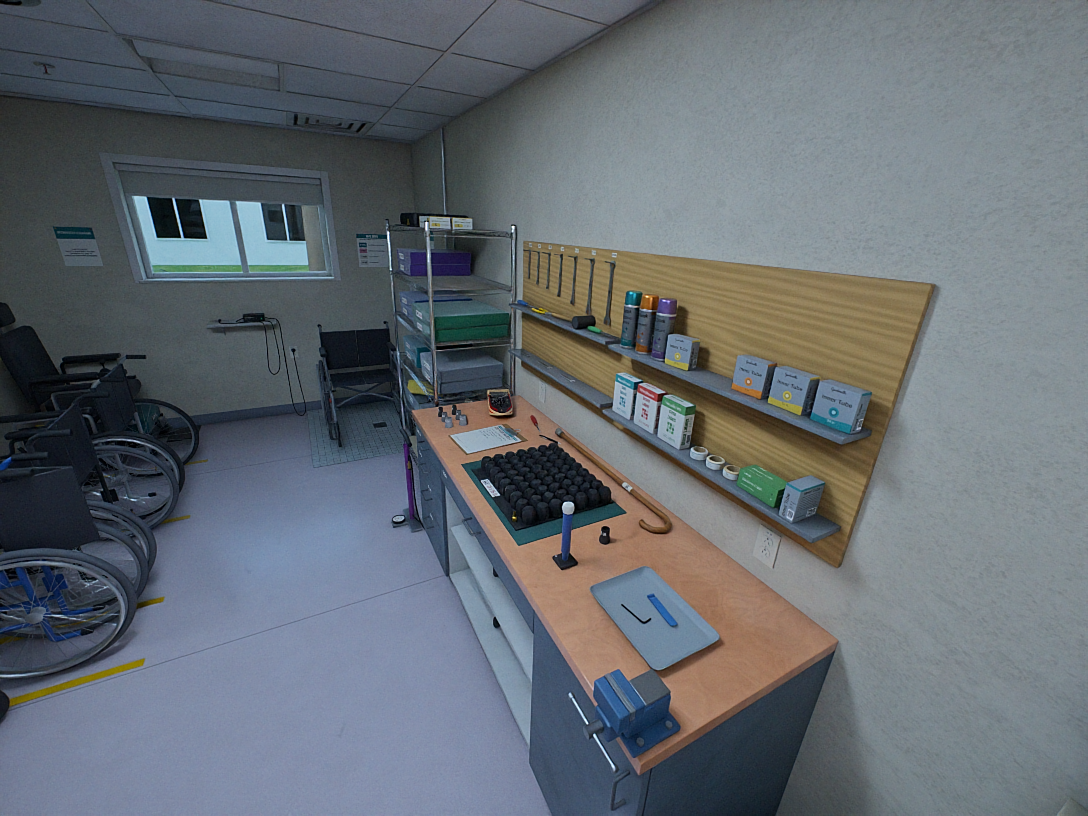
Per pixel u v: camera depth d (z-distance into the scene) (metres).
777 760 1.288
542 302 2.351
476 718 1.819
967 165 0.842
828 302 1.081
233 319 4.070
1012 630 0.878
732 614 1.259
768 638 1.189
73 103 3.201
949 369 0.908
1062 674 0.824
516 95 2.327
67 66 2.358
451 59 2.017
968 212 0.850
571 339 2.146
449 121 3.226
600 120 1.762
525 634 1.711
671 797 1.022
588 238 1.942
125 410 2.992
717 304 1.369
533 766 1.542
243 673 1.956
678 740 0.941
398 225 3.059
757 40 1.164
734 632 1.202
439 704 1.866
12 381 3.396
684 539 1.559
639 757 0.907
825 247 1.087
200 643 2.083
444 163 3.441
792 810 1.405
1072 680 0.813
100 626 2.145
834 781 1.263
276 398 4.450
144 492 3.177
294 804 1.528
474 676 1.988
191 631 2.141
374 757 1.672
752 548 1.402
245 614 2.245
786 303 1.174
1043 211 0.766
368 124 3.478
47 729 1.714
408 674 1.984
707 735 1.000
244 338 4.158
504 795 1.577
